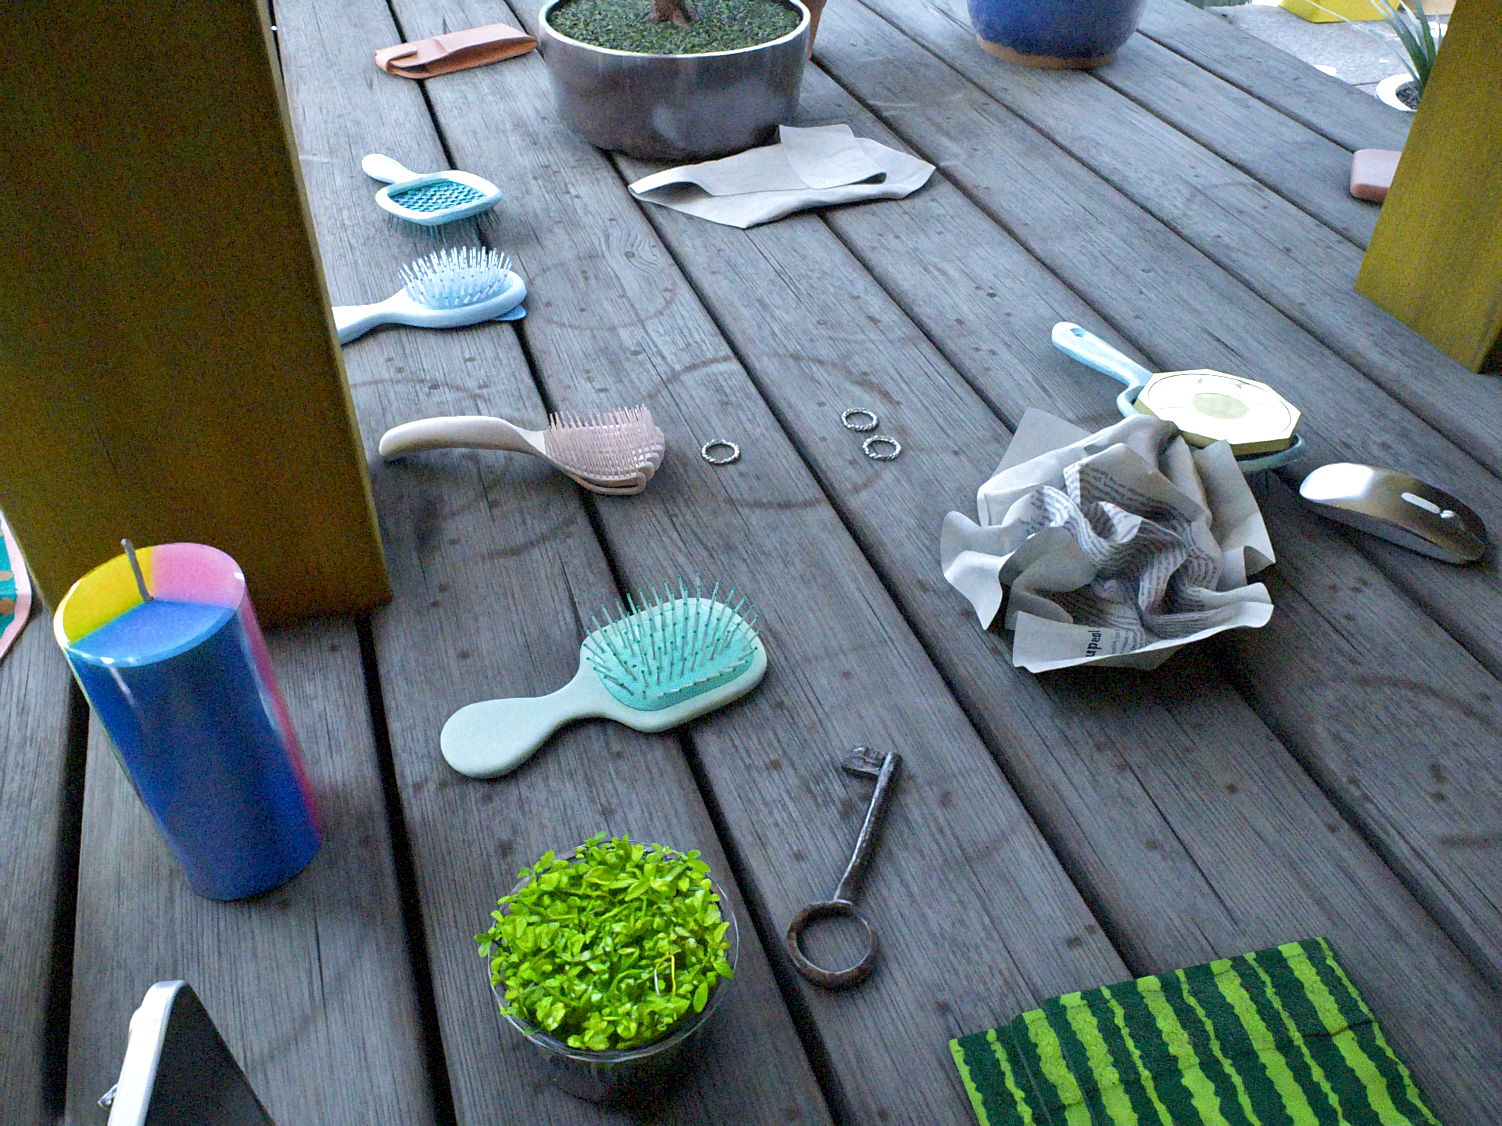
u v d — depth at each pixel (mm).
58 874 538
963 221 1058
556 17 1148
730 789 581
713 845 557
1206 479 728
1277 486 774
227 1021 484
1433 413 845
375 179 1102
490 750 584
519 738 590
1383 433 823
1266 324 934
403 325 904
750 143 1132
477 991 498
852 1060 479
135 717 447
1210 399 777
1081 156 1181
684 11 1131
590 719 613
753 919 560
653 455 750
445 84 1292
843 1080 473
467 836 557
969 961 513
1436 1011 497
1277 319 940
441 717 612
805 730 610
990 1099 459
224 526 607
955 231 1043
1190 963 514
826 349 889
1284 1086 455
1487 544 734
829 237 1028
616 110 1090
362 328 884
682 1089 469
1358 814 580
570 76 1095
